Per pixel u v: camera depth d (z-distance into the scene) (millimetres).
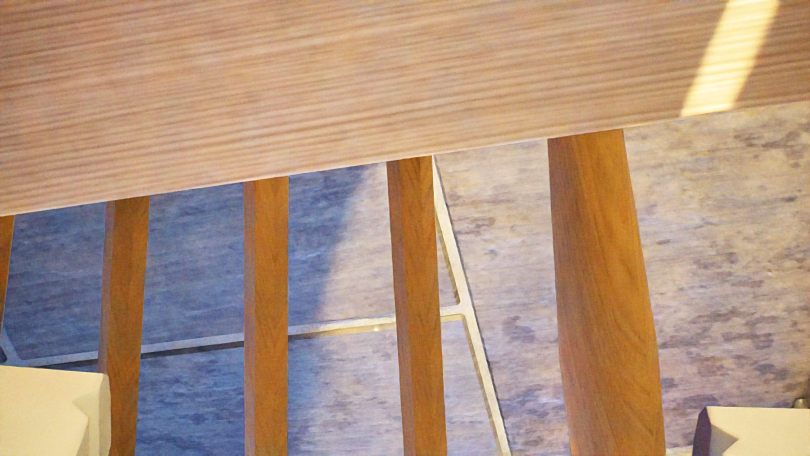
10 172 472
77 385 137
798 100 446
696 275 1638
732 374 1723
